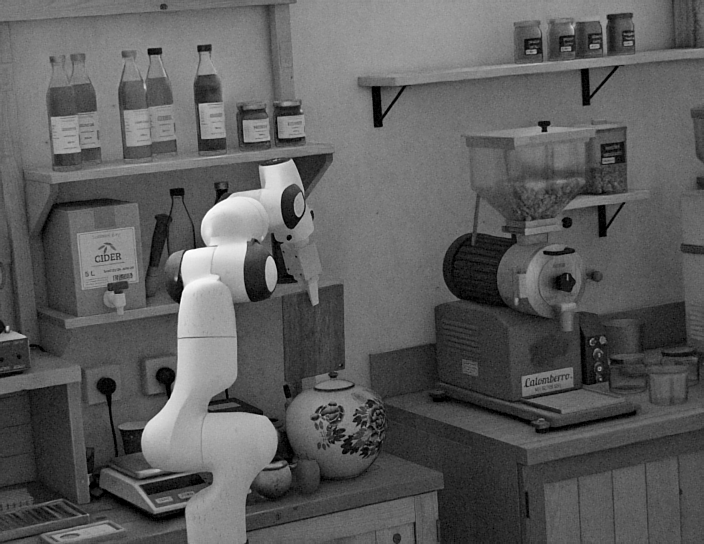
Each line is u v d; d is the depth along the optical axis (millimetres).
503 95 4631
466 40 4560
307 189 4259
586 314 4314
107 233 3897
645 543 4149
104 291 3908
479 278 4290
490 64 4602
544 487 3993
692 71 4920
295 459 4065
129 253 3927
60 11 3960
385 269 4513
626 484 4104
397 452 4448
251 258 3332
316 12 4346
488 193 4188
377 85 4334
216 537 3261
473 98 4588
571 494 4031
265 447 3232
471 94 4583
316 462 3827
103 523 3657
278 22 4244
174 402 3263
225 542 3266
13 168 3968
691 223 4617
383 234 4500
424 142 4531
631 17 4624
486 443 4067
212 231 3397
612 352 4724
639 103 4844
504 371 4210
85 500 3868
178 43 4180
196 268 3347
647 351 4896
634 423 4085
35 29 4011
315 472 3814
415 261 4554
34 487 4038
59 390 3872
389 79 4278
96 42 4083
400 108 4487
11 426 4058
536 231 4166
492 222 4655
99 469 4162
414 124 4511
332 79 4386
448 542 4281
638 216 4882
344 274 4458
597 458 4049
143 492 3721
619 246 4861
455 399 4462
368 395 3897
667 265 4947
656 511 4155
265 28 4284
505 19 4610
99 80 4096
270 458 3254
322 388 3901
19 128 4017
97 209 3881
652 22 4837
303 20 4331
